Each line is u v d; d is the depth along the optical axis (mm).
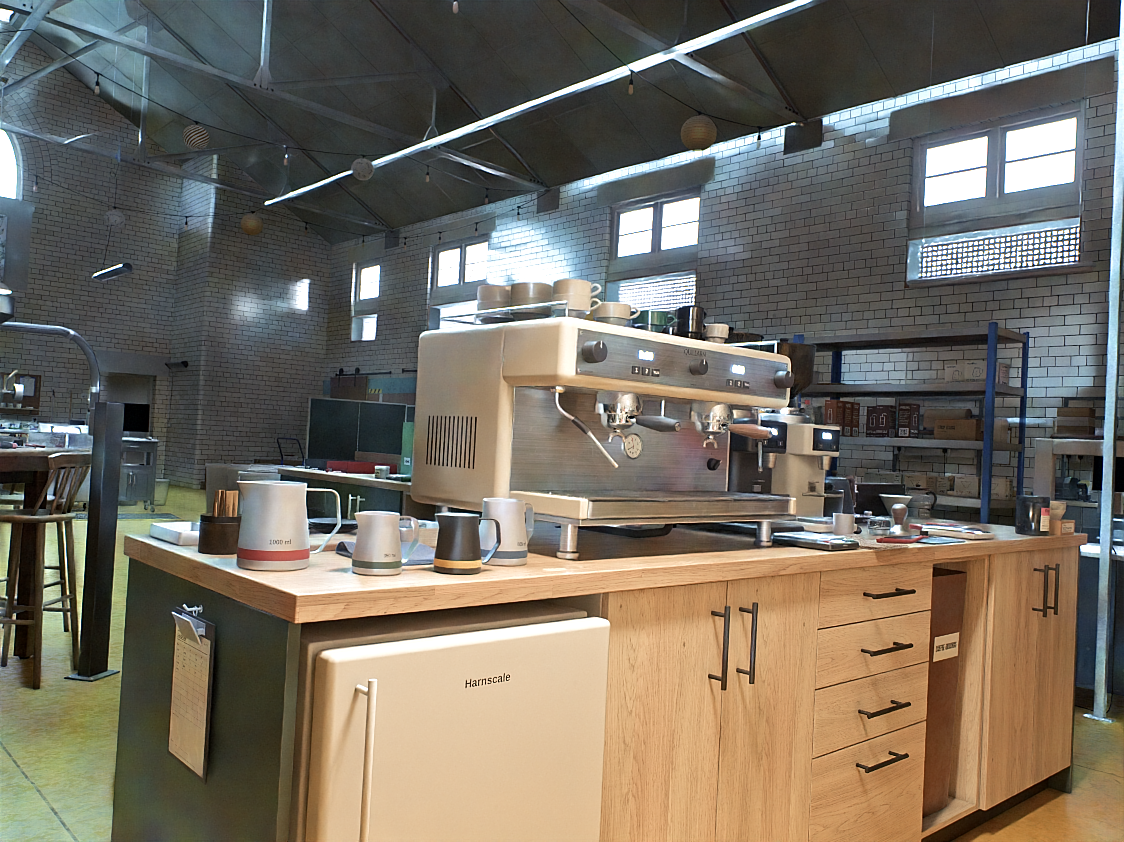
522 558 1634
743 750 1943
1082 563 4376
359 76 10957
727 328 2185
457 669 1391
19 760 3026
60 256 16071
